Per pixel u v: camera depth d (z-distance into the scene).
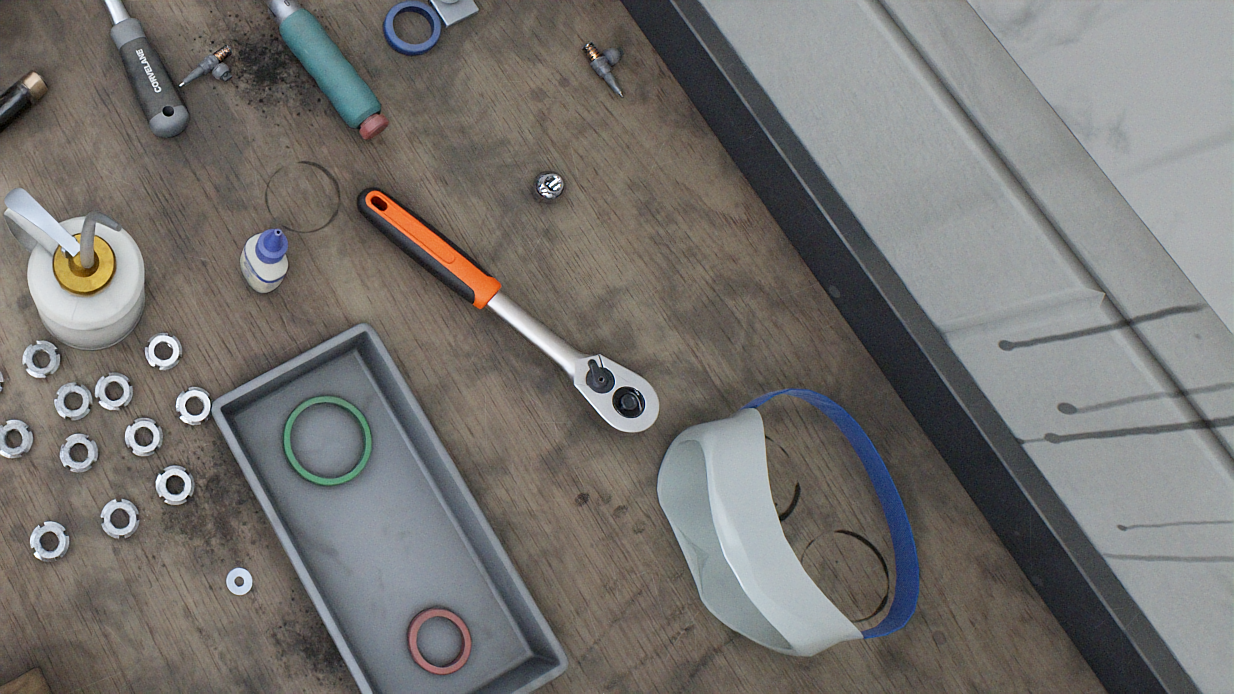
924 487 0.744
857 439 0.742
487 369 0.766
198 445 0.753
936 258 0.699
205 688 0.712
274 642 0.719
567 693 0.710
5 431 0.748
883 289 0.729
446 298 0.780
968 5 0.597
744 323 0.774
